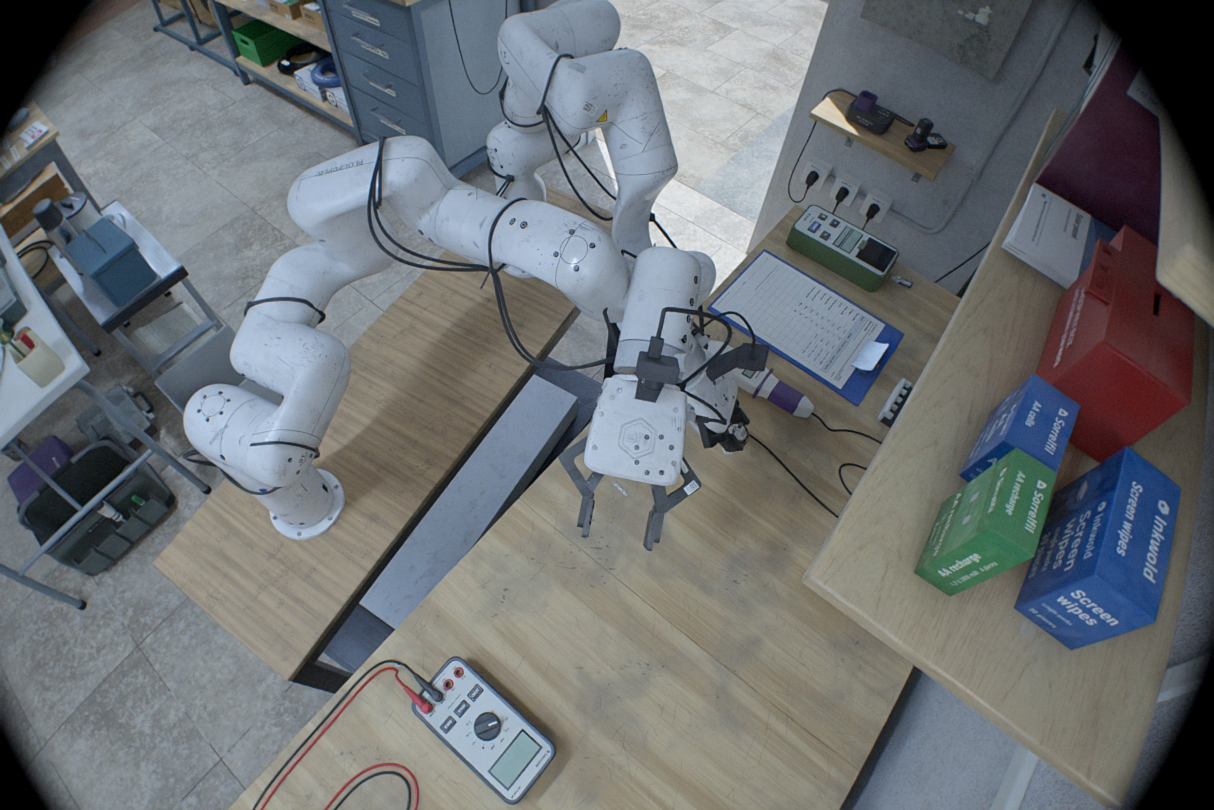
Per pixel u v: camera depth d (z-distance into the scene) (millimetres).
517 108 876
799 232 1199
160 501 1710
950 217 1748
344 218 665
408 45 1921
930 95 1553
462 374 1087
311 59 2795
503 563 877
